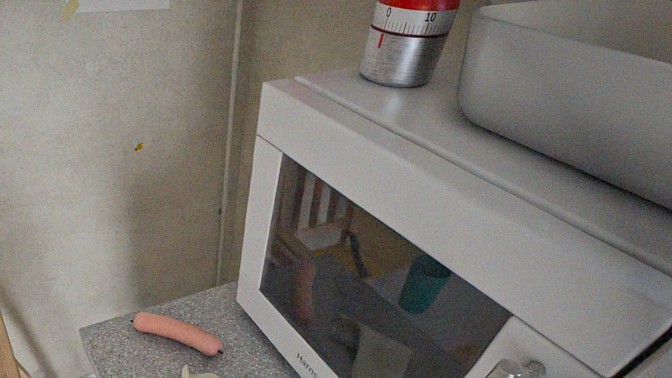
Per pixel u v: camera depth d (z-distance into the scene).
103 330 0.544
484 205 0.243
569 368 0.229
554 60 0.246
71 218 1.105
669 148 0.219
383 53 0.353
